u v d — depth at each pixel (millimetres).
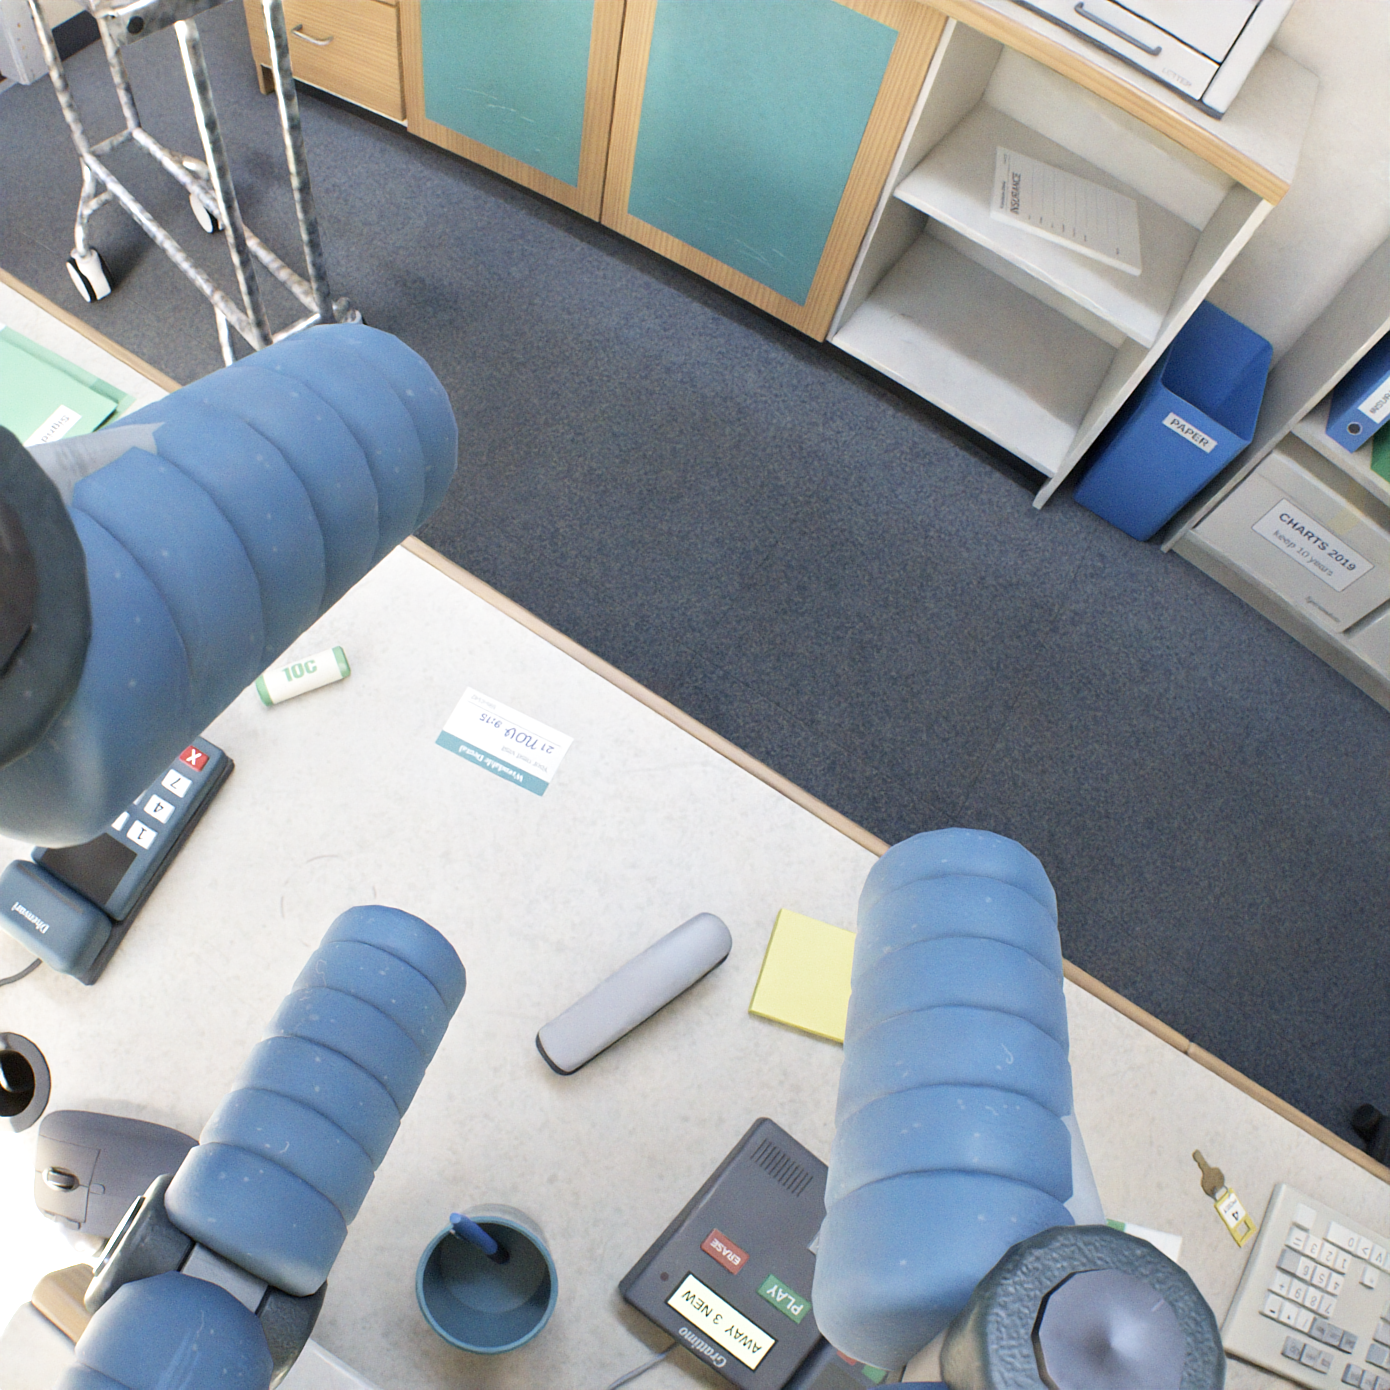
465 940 654
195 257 1788
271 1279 71
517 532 1637
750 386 1840
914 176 1495
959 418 1770
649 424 1767
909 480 1809
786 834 719
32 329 798
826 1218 55
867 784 1554
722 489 1734
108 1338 59
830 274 1643
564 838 693
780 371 1868
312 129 1987
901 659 1653
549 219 1952
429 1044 91
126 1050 586
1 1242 518
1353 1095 1460
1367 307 1322
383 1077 84
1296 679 1785
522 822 693
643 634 1597
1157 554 1844
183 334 1706
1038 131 1630
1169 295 1489
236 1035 604
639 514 1687
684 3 1335
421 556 763
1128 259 1487
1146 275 1499
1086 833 1579
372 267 1832
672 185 1661
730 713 1566
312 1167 74
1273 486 1583
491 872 675
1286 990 1521
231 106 1995
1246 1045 1471
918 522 1773
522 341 1804
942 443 1860
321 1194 75
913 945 65
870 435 1838
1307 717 1754
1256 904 1577
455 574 760
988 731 1625
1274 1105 687
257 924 635
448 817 686
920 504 1790
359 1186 78
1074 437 1782
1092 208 1530
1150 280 1495
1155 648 1752
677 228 1741
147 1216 69
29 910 558
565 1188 600
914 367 1784
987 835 72
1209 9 968
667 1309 542
